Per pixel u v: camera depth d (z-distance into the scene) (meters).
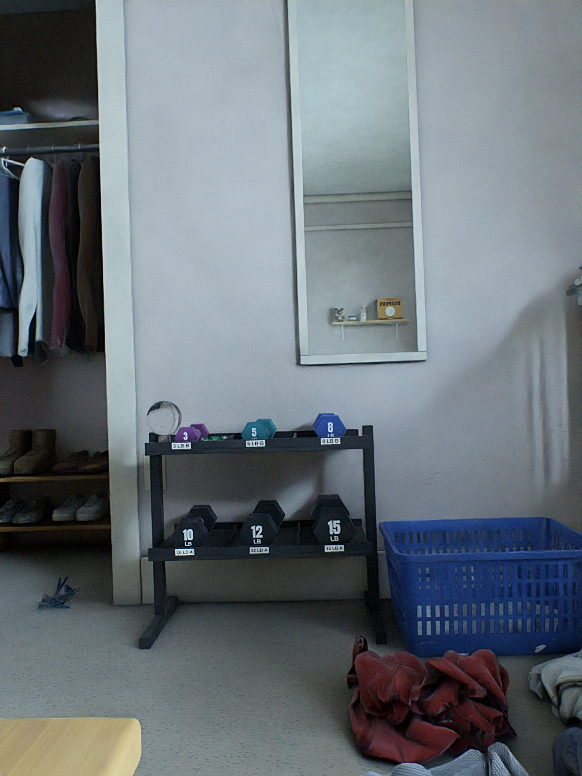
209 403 1.850
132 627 1.654
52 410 2.647
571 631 1.389
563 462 1.811
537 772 0.970
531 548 1.725
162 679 1.341
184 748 1.072
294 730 1.118
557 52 1.825
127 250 1.846
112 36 1.855
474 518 1.746
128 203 1.849
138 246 1.862
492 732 1.005
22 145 2.447
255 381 1.845
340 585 1.816
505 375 1.820
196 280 1.855
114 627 1.658
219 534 1.739
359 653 1.226
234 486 1.844
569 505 1.809
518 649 1.396
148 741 1.098
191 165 1.859
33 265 2.046
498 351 1.821
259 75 1.855
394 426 1.830
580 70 1.822
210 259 1.854
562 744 0.951
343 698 1.230
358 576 1.815
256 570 1.825
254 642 1.526
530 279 1.820
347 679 1.231
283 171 1.849
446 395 1.825
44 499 2.583
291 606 1.777
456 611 1.631
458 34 1.836
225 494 1.845
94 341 2.007
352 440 1.501
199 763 1.026
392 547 1.454
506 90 1.829
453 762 0.898
